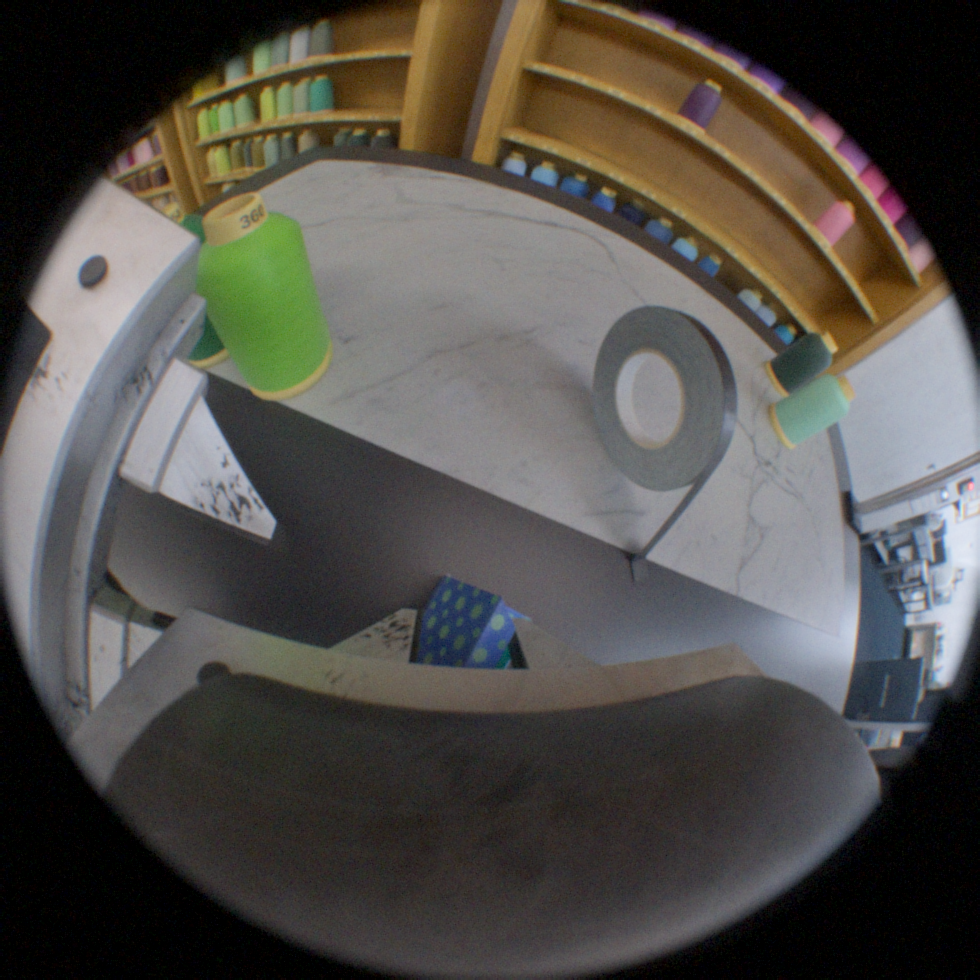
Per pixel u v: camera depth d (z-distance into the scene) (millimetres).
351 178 261
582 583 168
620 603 169
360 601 141
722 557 196
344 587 141
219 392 152
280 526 141
